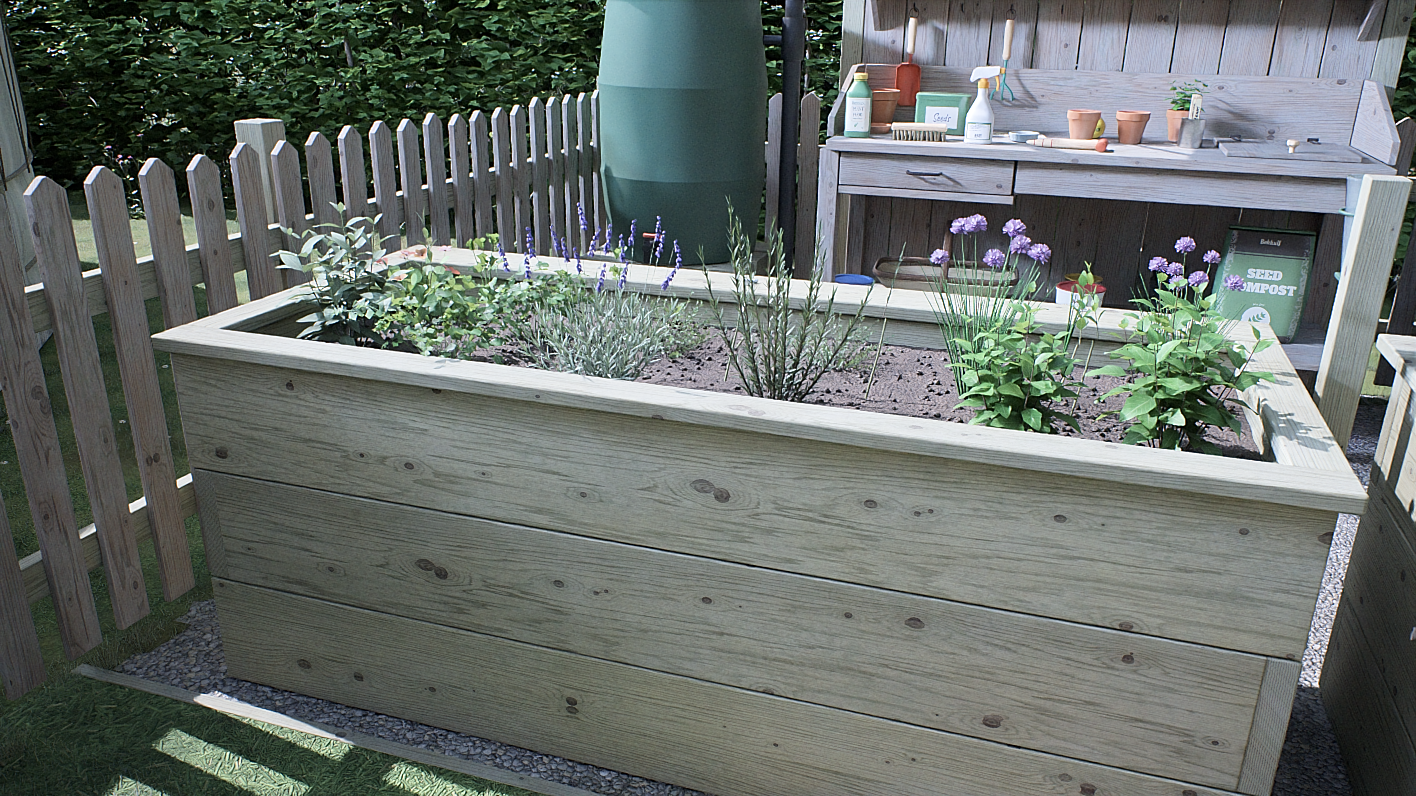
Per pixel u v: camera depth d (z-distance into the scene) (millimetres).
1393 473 1810
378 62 5953
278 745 1872
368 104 6279
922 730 1597
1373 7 3130
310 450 1797
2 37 4004
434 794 1762
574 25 5930
